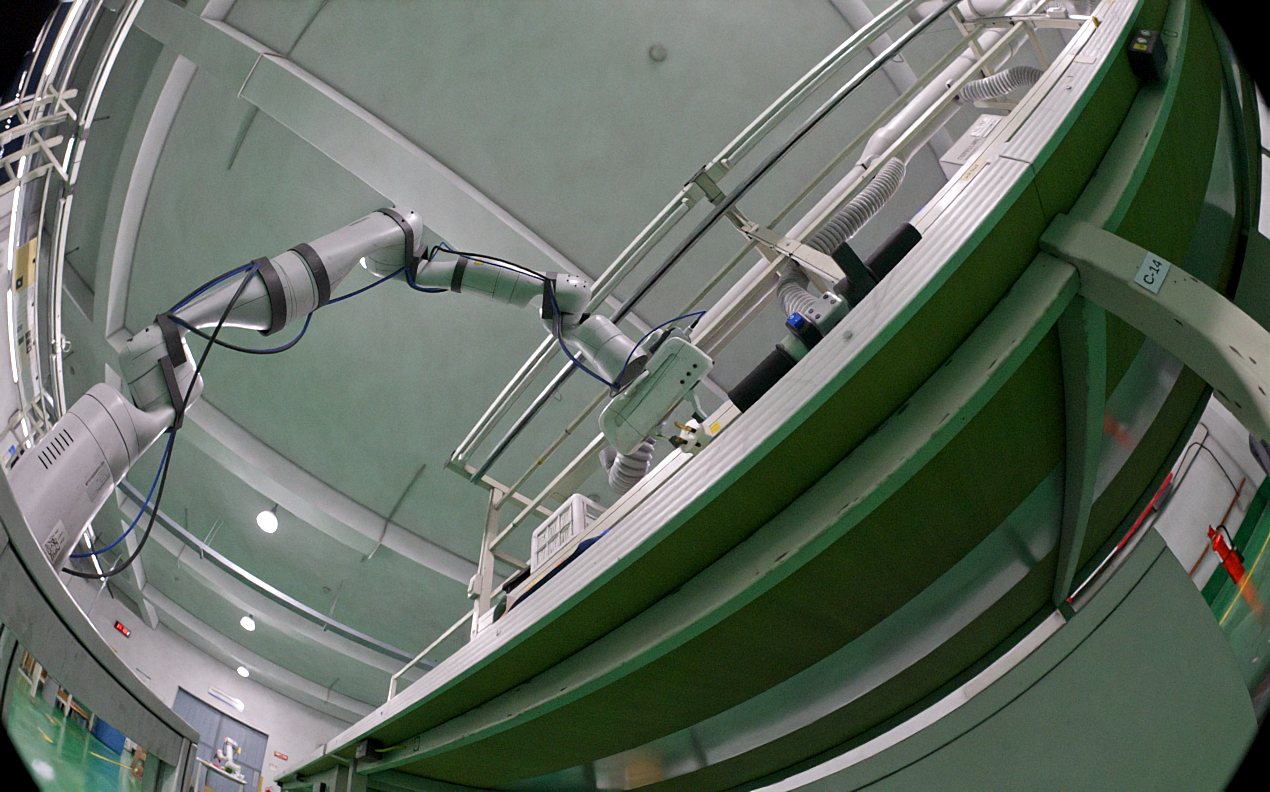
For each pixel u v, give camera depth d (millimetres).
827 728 800
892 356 238
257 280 372
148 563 3785
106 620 3402
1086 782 71
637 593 327
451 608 4607
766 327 3201
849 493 256
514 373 3131
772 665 462
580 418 1477
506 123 2207
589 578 308
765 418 263
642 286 1353
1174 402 416
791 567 273
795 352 449
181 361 285
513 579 1289
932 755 157
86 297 1687
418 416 3201
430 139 2171
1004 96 1033
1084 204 175
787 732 723
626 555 294
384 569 4125
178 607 4357
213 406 2784
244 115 1690
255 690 5832
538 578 1085
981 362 219
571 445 3544
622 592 323
